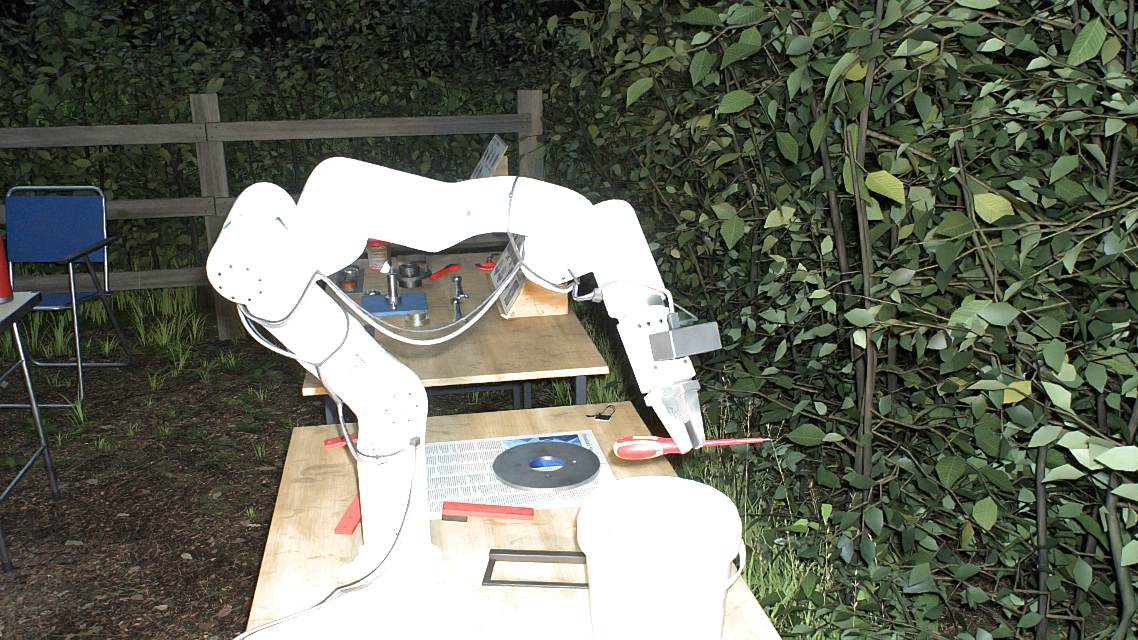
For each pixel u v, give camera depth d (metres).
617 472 1.712
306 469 1.739
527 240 1.170
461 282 2.959
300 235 1.057
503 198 1.102
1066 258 1.492
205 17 17.672
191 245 5.756
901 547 2.596
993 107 2.028
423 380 2.165
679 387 1.146
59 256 4.308
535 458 1.752
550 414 1.966
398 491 1.341
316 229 1.054
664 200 3.103
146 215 4.633
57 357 4.668
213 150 4.638
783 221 2.363
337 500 1.625
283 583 1.388
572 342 2.400
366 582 1.291
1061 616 1.637
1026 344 1.770
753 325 2.452
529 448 1.791
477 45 18.375
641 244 1.182
